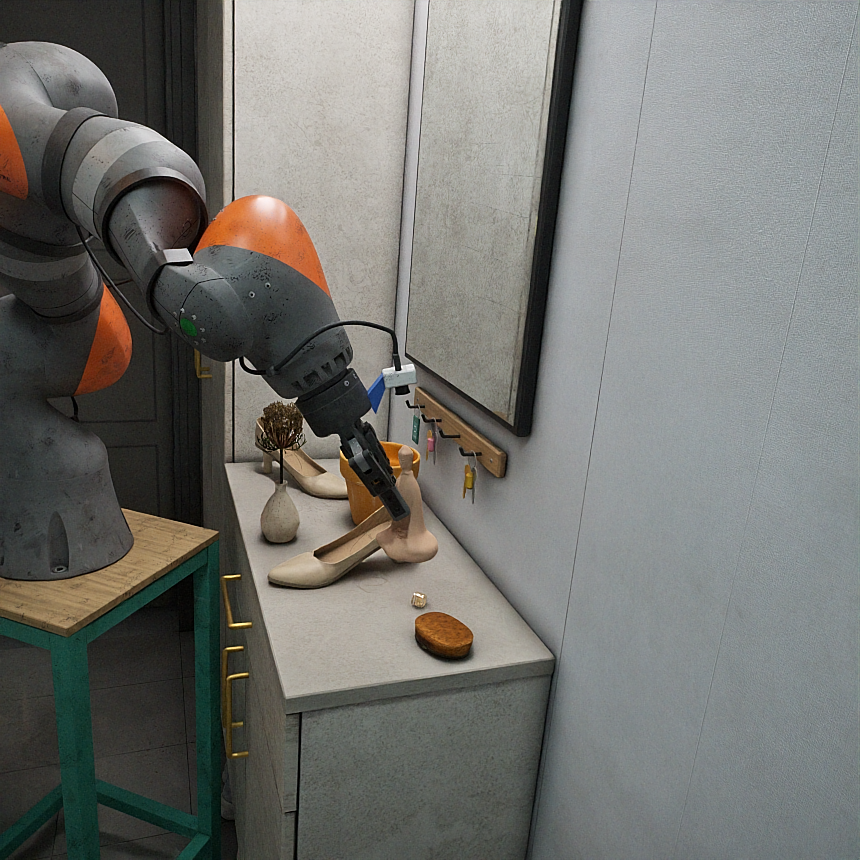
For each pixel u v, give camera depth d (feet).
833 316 1.898
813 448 1.968
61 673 3.678
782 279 2.048
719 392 2.290
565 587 3.200
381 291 5.242
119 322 3.928
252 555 3.965
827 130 1.899
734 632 2.260
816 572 1.971
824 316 1.924
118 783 6.250
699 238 2.354
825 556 1.943
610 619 2.885
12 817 5.843
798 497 2.019
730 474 2.257
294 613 3.456
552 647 3.323
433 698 3.139
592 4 2.877
